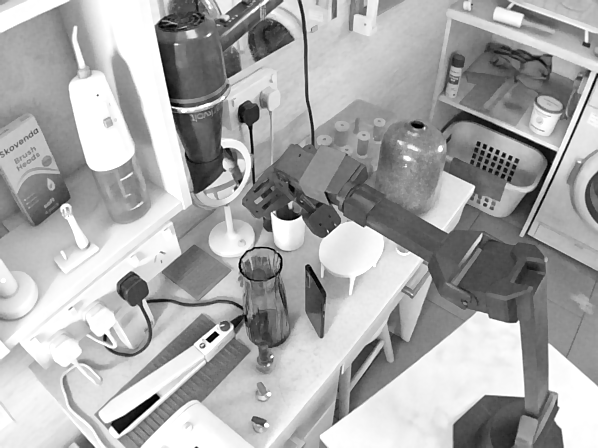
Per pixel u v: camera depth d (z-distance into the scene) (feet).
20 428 2.818
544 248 6.634
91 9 1.684
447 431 2.556
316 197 2.165
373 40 4.312
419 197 3.332
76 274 1.892
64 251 1.942
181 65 1.795
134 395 2.334
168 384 2.555
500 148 7.241
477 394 2.704
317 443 3.683
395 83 5.174
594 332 5.653
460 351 2.906
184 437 2.177
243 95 3.026
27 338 1.823
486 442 2.307
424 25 5.087
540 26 4.895
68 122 2.172
